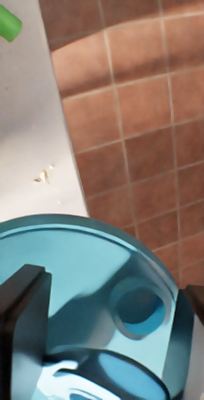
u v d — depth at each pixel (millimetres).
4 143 227
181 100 1259
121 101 1193
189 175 1459
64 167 250
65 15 982
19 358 60
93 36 1044
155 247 1626
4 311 55
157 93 1216
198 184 1501
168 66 1172
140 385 68
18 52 198
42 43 200
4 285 69
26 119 223
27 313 64
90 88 1135
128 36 1075
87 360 76
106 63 1105
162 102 1241
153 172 1394
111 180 1354
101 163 1301
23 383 65
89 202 1378
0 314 54
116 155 1302
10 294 64
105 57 1093
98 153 1275
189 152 1396
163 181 1433
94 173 1315
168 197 1487
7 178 241
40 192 255
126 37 1075
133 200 1438
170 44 1129
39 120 226
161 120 1280
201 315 69
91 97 1153
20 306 62
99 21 1022
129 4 1017
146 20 1061
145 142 1310
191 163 1428
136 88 1183
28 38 195
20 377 62
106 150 1278
